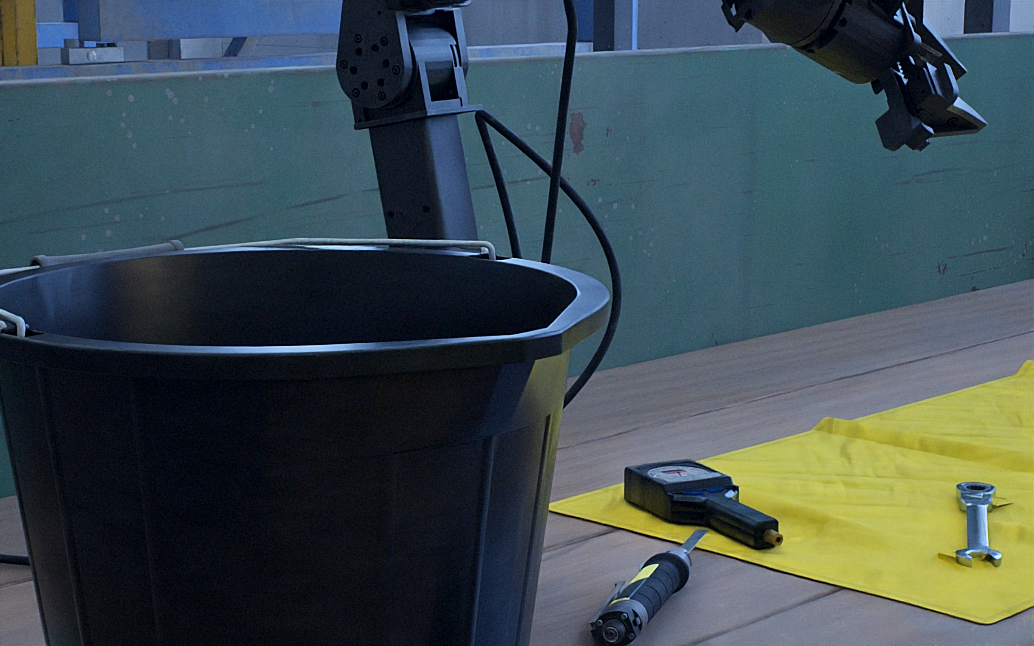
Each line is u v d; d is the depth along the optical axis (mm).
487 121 1418
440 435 921
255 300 1176
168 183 1741
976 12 3582
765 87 2318
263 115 1805
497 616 989
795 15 1237
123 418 906
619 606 1293
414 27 1387
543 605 1379
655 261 2218
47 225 1660
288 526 910
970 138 2642
